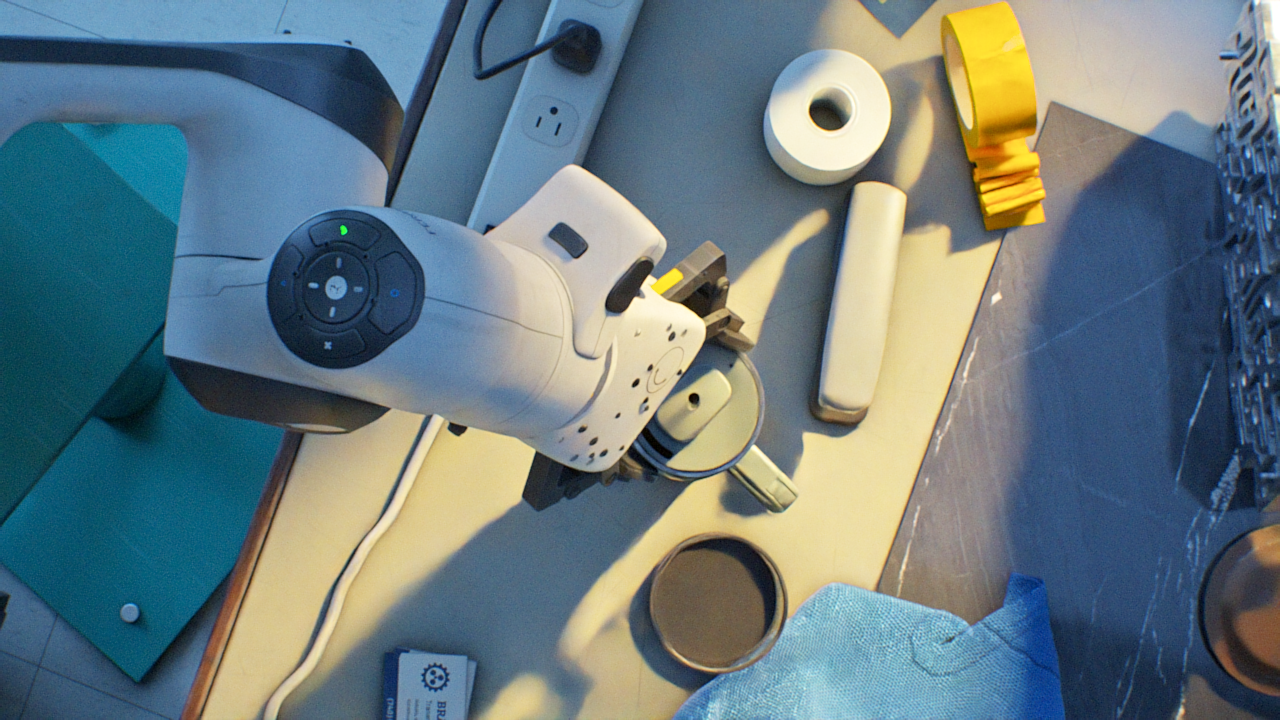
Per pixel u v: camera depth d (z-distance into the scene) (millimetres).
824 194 1638
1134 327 1631
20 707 2570
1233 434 1626
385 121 1220
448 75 1643
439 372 1144
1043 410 1627
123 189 1751
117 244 1749
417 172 1639
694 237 1637
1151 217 1635
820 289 1635
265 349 1158
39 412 1741
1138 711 1615
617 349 1294
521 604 1622
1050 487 1624
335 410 1186
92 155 1752
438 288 1126
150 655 2561
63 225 1749
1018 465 1625
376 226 1125
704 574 1620
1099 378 1628
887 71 1644
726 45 1644
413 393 1151
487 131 1641
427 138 1640
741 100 1642
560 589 1622
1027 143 1641
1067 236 1634
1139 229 1635
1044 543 1622
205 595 2565
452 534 1624
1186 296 1632
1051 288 1632
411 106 1641
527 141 1605
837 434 1629
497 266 1173
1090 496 1624
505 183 1603
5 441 1740
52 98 1140
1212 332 1630
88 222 1749
